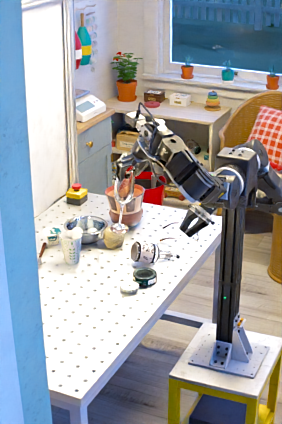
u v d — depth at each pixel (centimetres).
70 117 315.2
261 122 445.4
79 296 248.6
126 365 331.6
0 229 121.6
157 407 304.1
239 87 467.5
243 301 381.4
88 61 446.7
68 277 260.3
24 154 151.5
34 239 161.2
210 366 251.8
